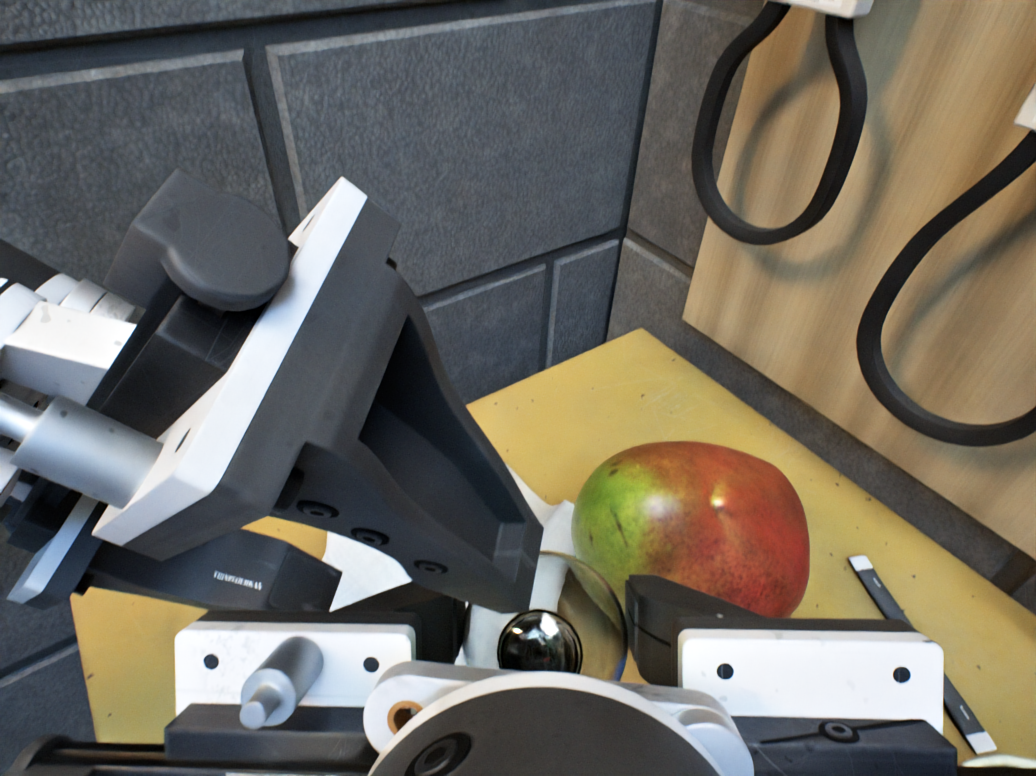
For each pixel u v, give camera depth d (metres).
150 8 0.295
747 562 0.276
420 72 0.388
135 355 0.081
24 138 0.296
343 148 0.387
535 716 0.075
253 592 0.181
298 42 0.343
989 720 0.326
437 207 0.452
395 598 0.159
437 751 0.072
